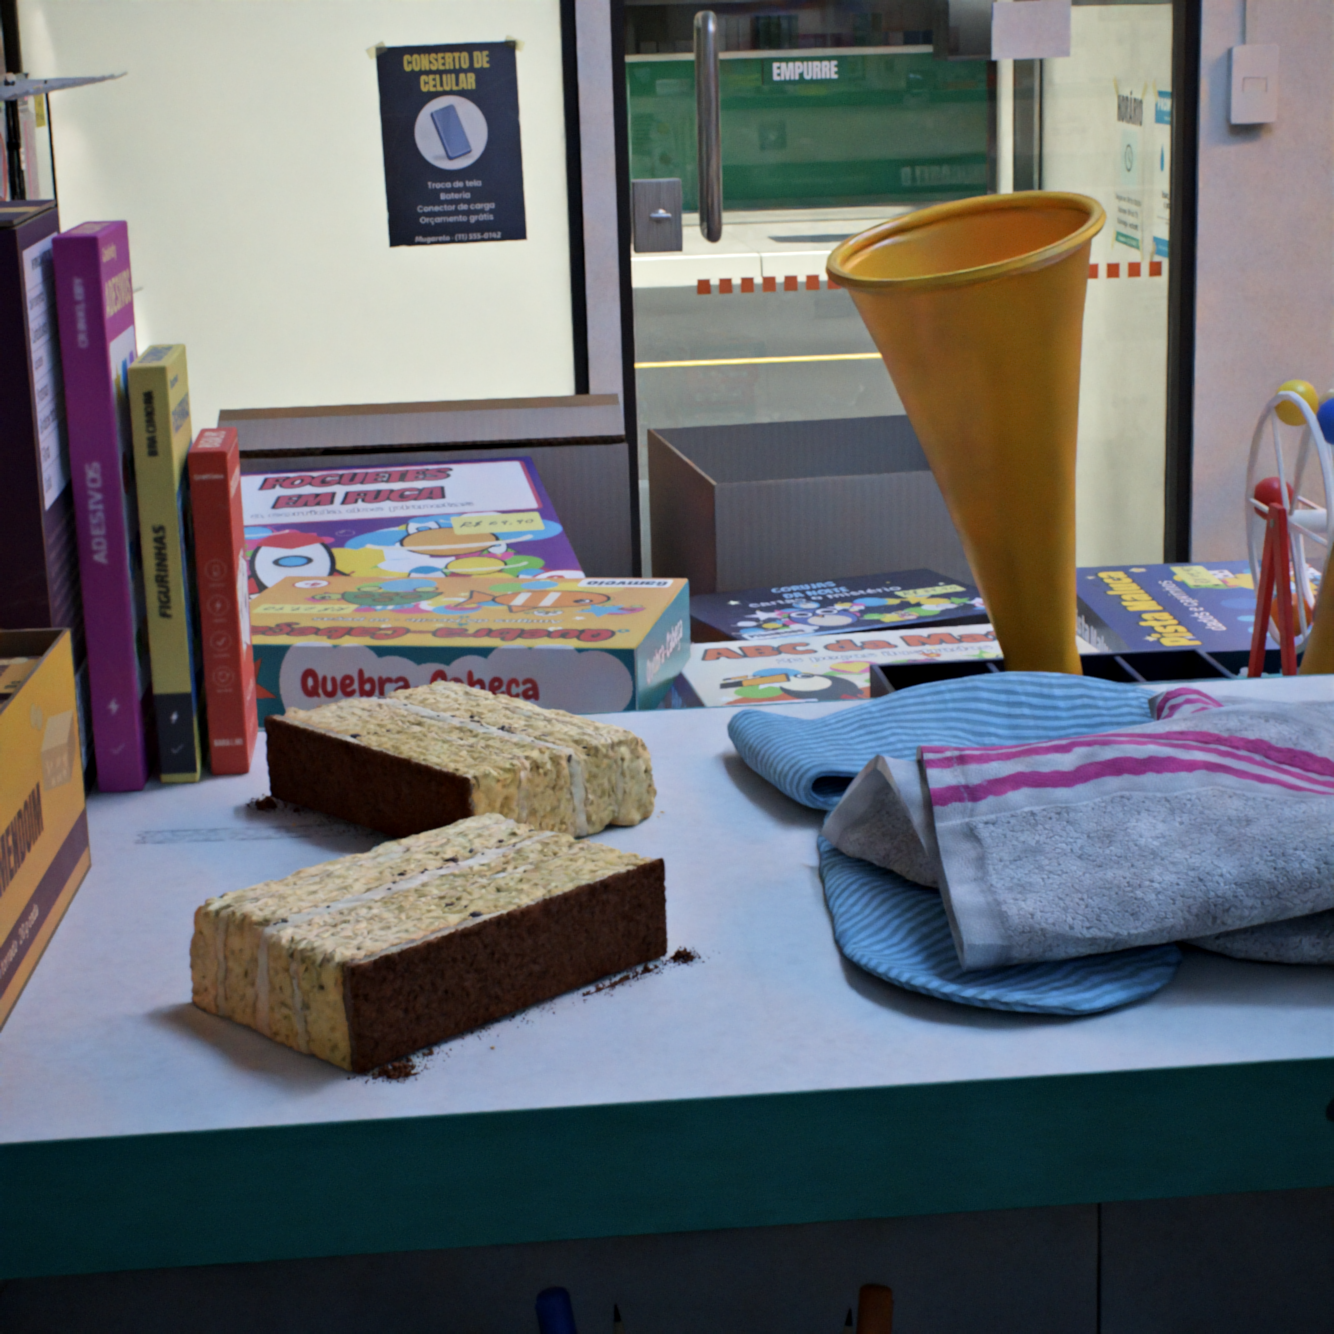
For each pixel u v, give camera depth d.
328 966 0.593
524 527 1.776
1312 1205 0.911
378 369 4.019
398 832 0.757
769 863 0.732
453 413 1.999
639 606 1.459
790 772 0.772
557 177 3.976
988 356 1.247
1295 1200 0.910
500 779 0.736
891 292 1.232
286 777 0.796
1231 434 4.139
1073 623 1.345
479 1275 0.887
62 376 0.808
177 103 3.897
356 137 3.933
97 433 0.791
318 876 0.650
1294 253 4.079
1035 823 0.657
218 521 0.814
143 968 0.665
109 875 0.739
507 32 3.918
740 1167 0.579
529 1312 0.892
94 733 0.814
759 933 0.677
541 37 3.924
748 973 0.649
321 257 3.971
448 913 0.621
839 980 0.642
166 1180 0.567
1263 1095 0.587
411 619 1.445
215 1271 0.878
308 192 3.946
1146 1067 0.585
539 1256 0.887
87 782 0.817
